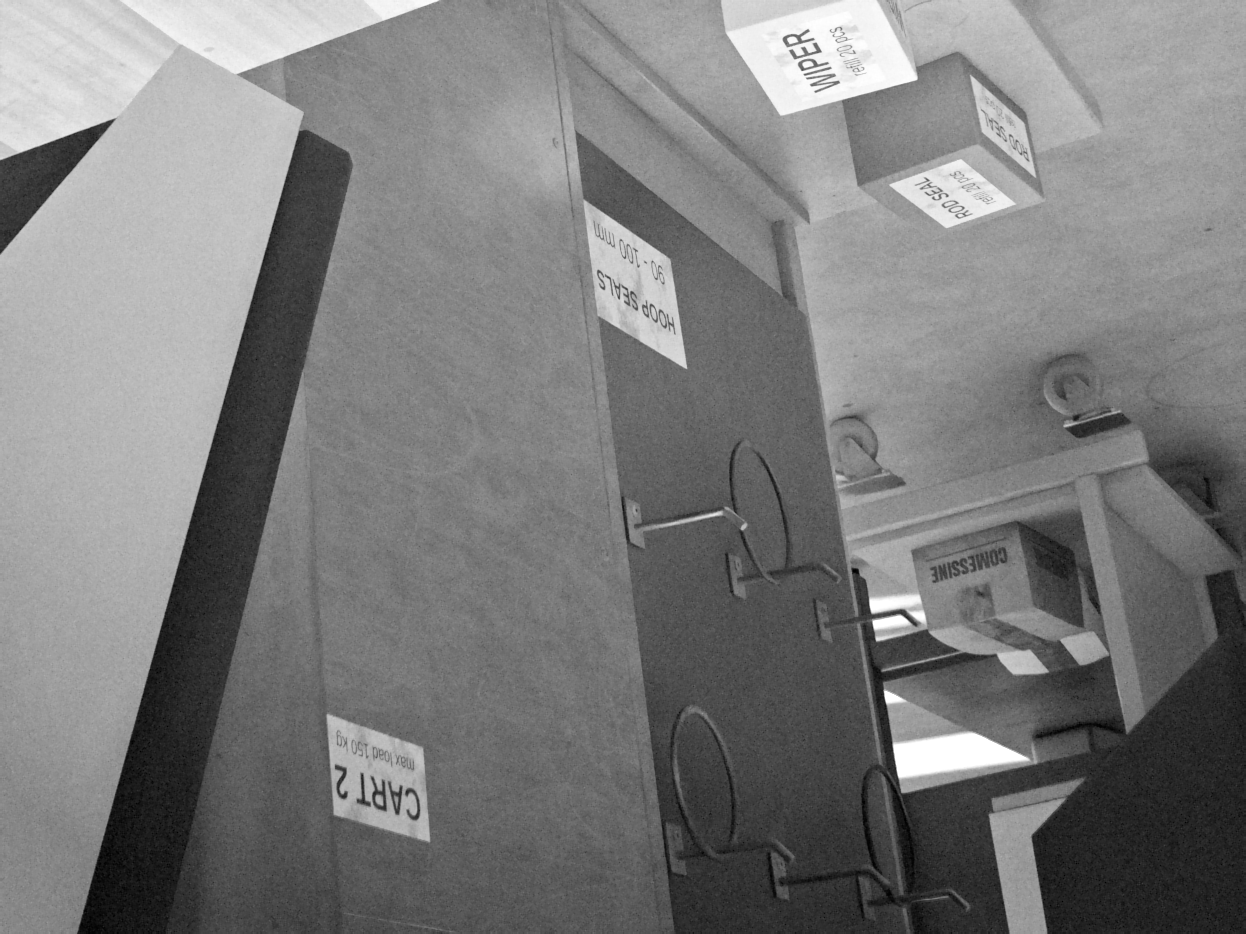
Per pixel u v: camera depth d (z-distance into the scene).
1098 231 2.841
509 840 1.193
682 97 1.990
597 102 1.885
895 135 1.978
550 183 1.508
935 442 3.459
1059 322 3.091
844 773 1.874
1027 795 3.019
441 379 1.285
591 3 1.836
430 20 1.417
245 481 0.055
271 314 0.061
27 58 0.380
